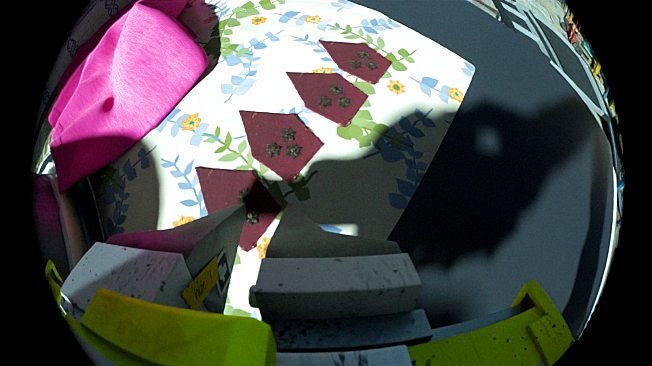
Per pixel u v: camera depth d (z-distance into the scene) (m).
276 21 0.220
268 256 0.061
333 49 0.203
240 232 0.108
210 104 0.181
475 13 0.259
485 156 0.177
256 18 0.221
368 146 0.173
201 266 0.066
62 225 0.108
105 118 0.163
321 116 0.180
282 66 0.196
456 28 0.236
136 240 0.062
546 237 0.155
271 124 0.174
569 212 0.163
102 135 0.161
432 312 0.137
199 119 0.176
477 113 0.191
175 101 0.178
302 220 0.089
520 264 0.147
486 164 0.174
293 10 0.228
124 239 0.061
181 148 0.167
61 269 0.087
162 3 0.173
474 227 0.157
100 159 0.150
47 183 0.110
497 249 0.151
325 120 0.179
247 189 0.156
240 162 0.165
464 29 0.238
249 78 0.191
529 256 0.149
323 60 0.200
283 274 0.052
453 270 0.146
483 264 0.148
